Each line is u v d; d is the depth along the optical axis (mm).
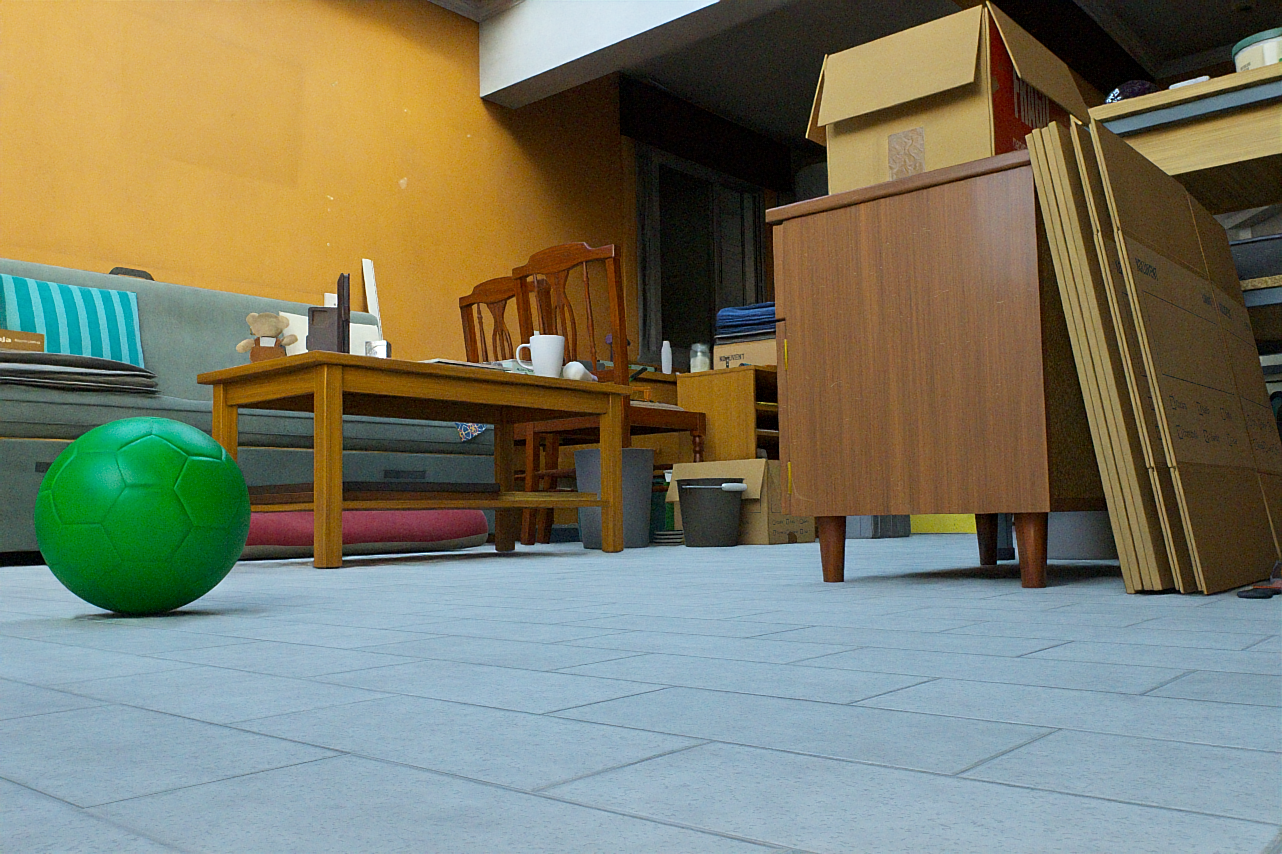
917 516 4334
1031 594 1135
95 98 3687
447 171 4829
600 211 5577
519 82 4844
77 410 2688
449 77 4875
